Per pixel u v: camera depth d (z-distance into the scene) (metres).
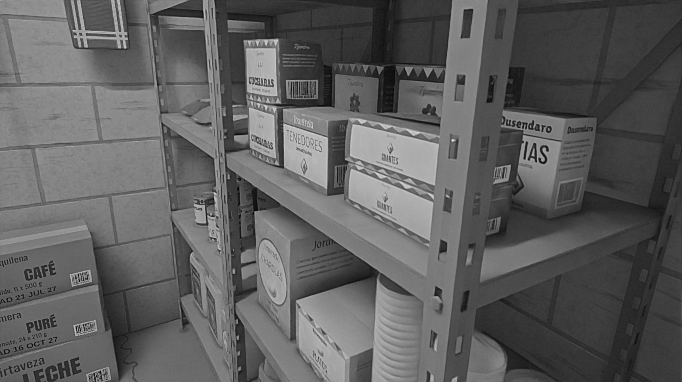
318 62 0.819
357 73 0.931
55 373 1.395
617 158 0.711
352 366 0.716
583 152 0.597
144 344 1.711
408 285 0.463
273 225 0.927
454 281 0.396
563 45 0.759
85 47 1.350
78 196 1.540
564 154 0.576
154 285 1.777
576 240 0.533
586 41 0.725
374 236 0.531
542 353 0.888
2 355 1.315
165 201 1.707
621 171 0.709
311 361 0.844
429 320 0.435
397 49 1.126
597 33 0.709
